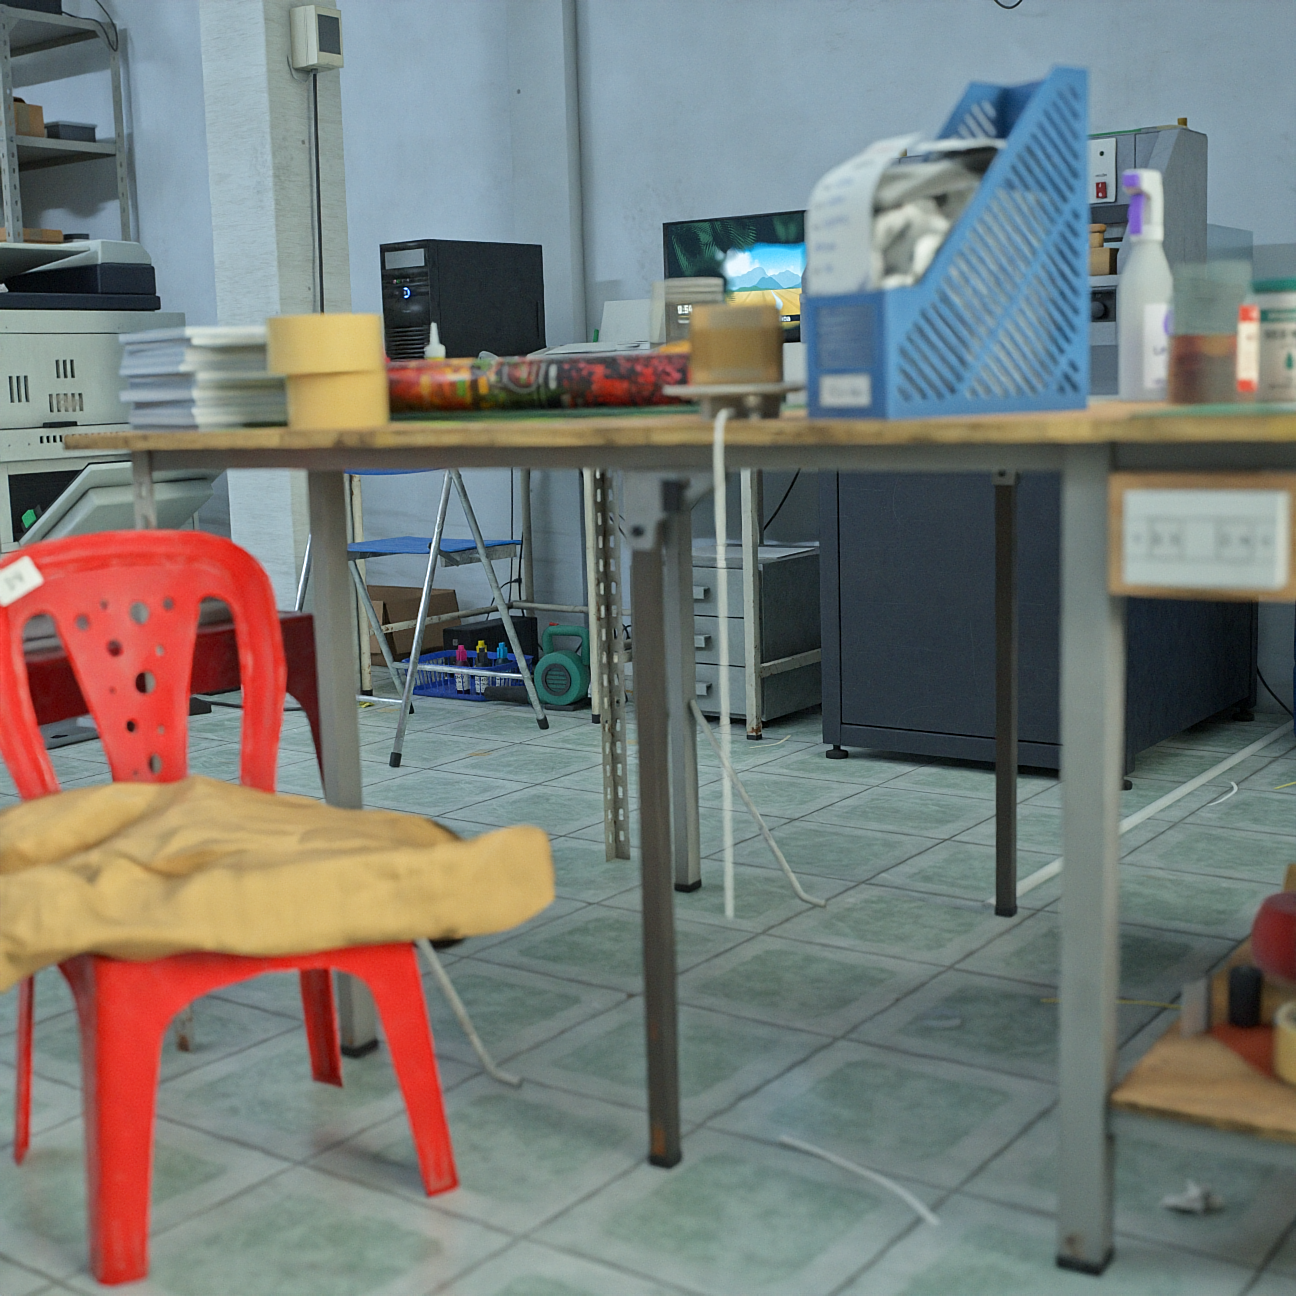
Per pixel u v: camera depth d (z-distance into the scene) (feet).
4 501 15.224
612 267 16.176
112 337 16.021
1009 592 8.259
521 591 17.231
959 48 13.927
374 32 17.441
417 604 17.022
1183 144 10.866
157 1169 6.008
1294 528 4.475
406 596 17.849
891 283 4.962
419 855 5.406
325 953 5.533
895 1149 5.997
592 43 15.951
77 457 15.803
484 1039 7.136
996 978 7.661
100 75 19.911
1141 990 7.449
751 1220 5.521
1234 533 4.438
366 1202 5.723
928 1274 5.148
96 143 19.315
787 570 13.260
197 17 18.867
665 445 5.480
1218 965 7.724
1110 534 4.732
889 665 11.792
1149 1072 5.154
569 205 16.125
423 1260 5.327
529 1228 5.514
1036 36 13.549
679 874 9.094
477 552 12.994
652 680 5.631
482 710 14.399
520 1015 7.397
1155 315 6.544
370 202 17.790
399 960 5.667
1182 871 9.188
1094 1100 5.011
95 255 16.160
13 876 4.974
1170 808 10.503
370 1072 6.823
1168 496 4.515
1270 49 12.557
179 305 19.671
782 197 15.046
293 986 7.841
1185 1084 5.057
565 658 14.151
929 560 11.509
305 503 14.489
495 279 15.142
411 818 6.276
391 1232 5.512
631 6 15.652
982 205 5.088
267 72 13.850
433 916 5.439
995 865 8.501
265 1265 5.321
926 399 5.036
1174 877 9.082
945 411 5.086
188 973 5.303
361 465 6.145
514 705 14.580
